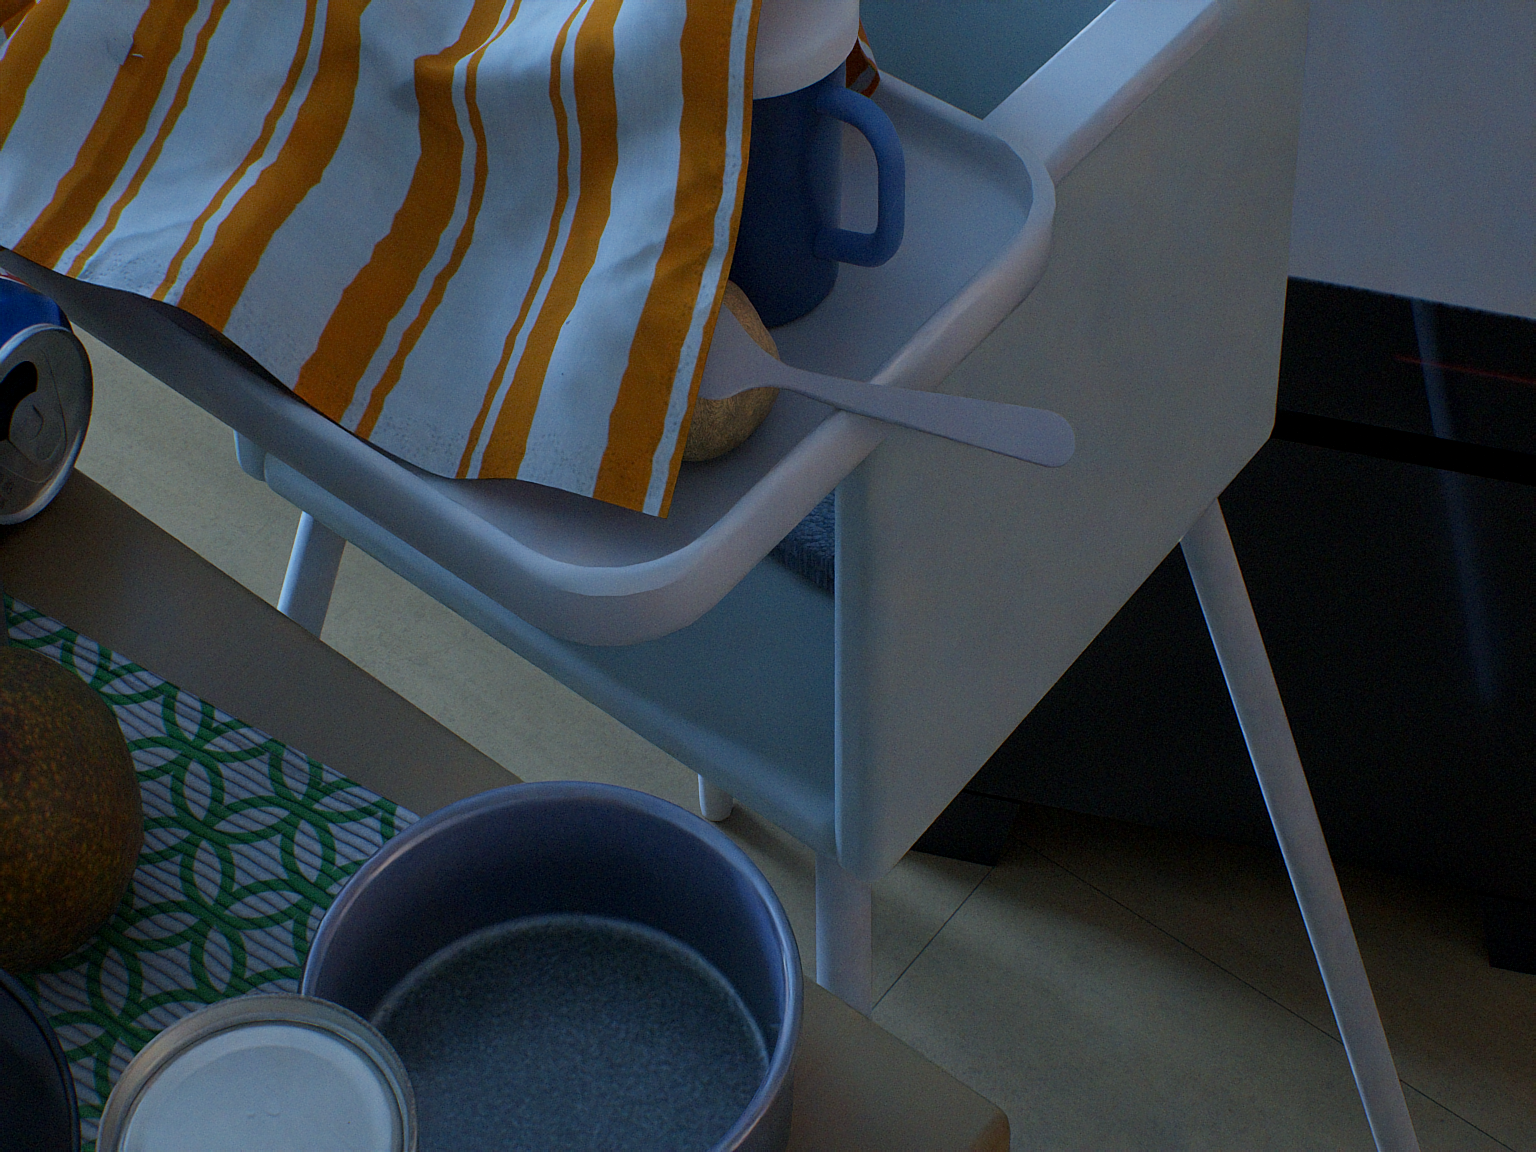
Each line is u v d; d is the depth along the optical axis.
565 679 1.201
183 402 2.234
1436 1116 1.755
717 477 0.934
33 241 0.964
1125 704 1.804
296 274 0.947
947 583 1.093
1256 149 1.192
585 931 0.816
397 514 0.919
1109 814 1.852
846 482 1.036
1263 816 1.820
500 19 0.986
